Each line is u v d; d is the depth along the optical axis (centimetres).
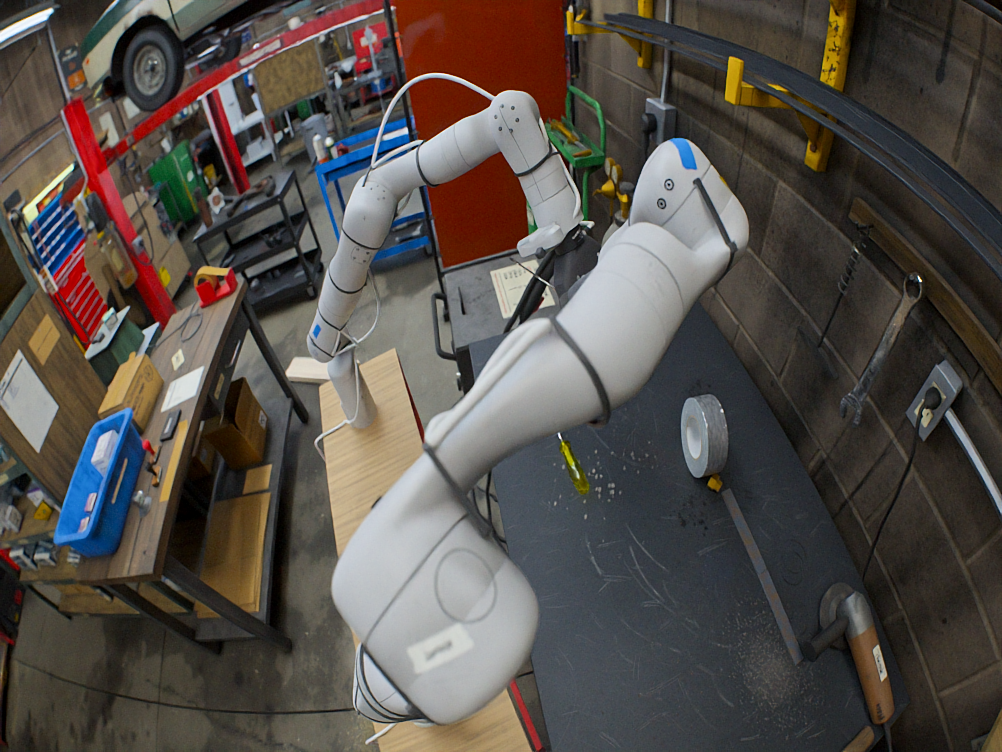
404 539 17.7
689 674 57.7
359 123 571.3
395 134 253.6
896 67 35.7
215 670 130.7
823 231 66.0
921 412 38.8
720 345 103.5
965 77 22.9
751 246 92.7
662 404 94.1
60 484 74.0
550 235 54.1
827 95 43.2
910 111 36.2
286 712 124.1
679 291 24.0
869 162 48.9
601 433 91.4
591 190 205.2
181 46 218.9
